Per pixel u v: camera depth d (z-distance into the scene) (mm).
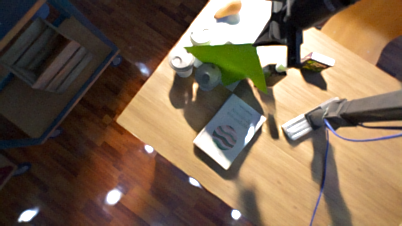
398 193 558
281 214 550
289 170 566
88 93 1357
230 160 530
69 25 1226
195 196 1267
